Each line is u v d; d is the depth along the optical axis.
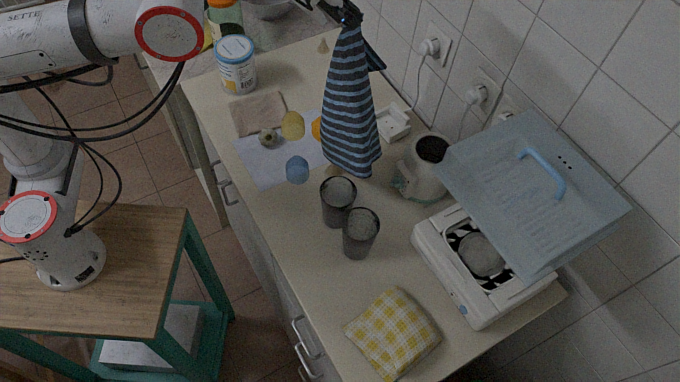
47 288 1.024
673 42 0.635
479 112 1.073
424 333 0.916
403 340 0.904
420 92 1.258
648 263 0.825
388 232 1.085
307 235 1.072
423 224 1.006
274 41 1.449
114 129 2.348
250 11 1.437
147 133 2.343
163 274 1.054
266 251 1.236
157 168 2.232
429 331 0.926
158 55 0.568
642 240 0.817
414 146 1.059
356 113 0.901
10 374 1.342
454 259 0.965
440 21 1.061
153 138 2.328
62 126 2.344
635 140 0.750
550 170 0.713
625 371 0.990
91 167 2.219
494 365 1.536
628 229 0.834
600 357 1.045
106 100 2.449
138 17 0.523
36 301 1.007
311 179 1.155
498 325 0.978
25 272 1.041
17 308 0.997
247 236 1.531
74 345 1.778
